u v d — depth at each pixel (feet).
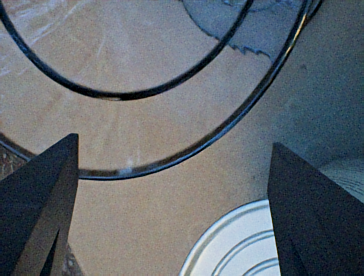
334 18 1.160
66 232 0.525
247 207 0.835
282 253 0.523
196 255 0.866
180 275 0.868
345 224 0.449
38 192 0.461
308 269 0.469
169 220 1.278
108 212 1.317
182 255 1.273
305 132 1.187
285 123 1.197
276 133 1.203
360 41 1.149
